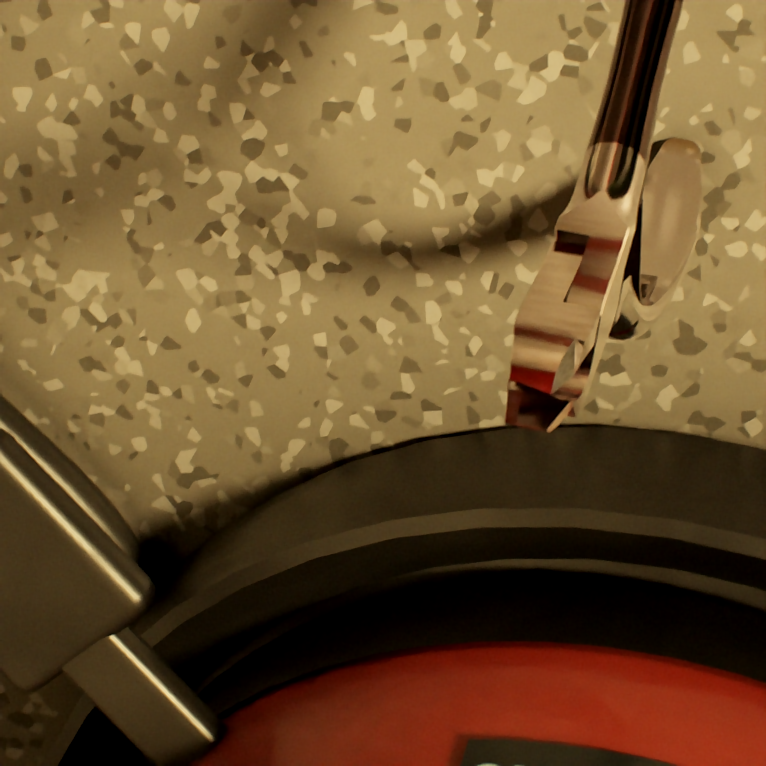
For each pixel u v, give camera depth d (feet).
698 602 0.825
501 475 0.849
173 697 0.839
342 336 0.892
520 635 0.812
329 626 0.872
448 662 0.810
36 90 0.876
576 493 0.826
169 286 0.904
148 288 0.907
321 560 0.859
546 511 0.819
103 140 0.879
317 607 0.906
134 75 0.860
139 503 0.964
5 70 0.876
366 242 0.868
